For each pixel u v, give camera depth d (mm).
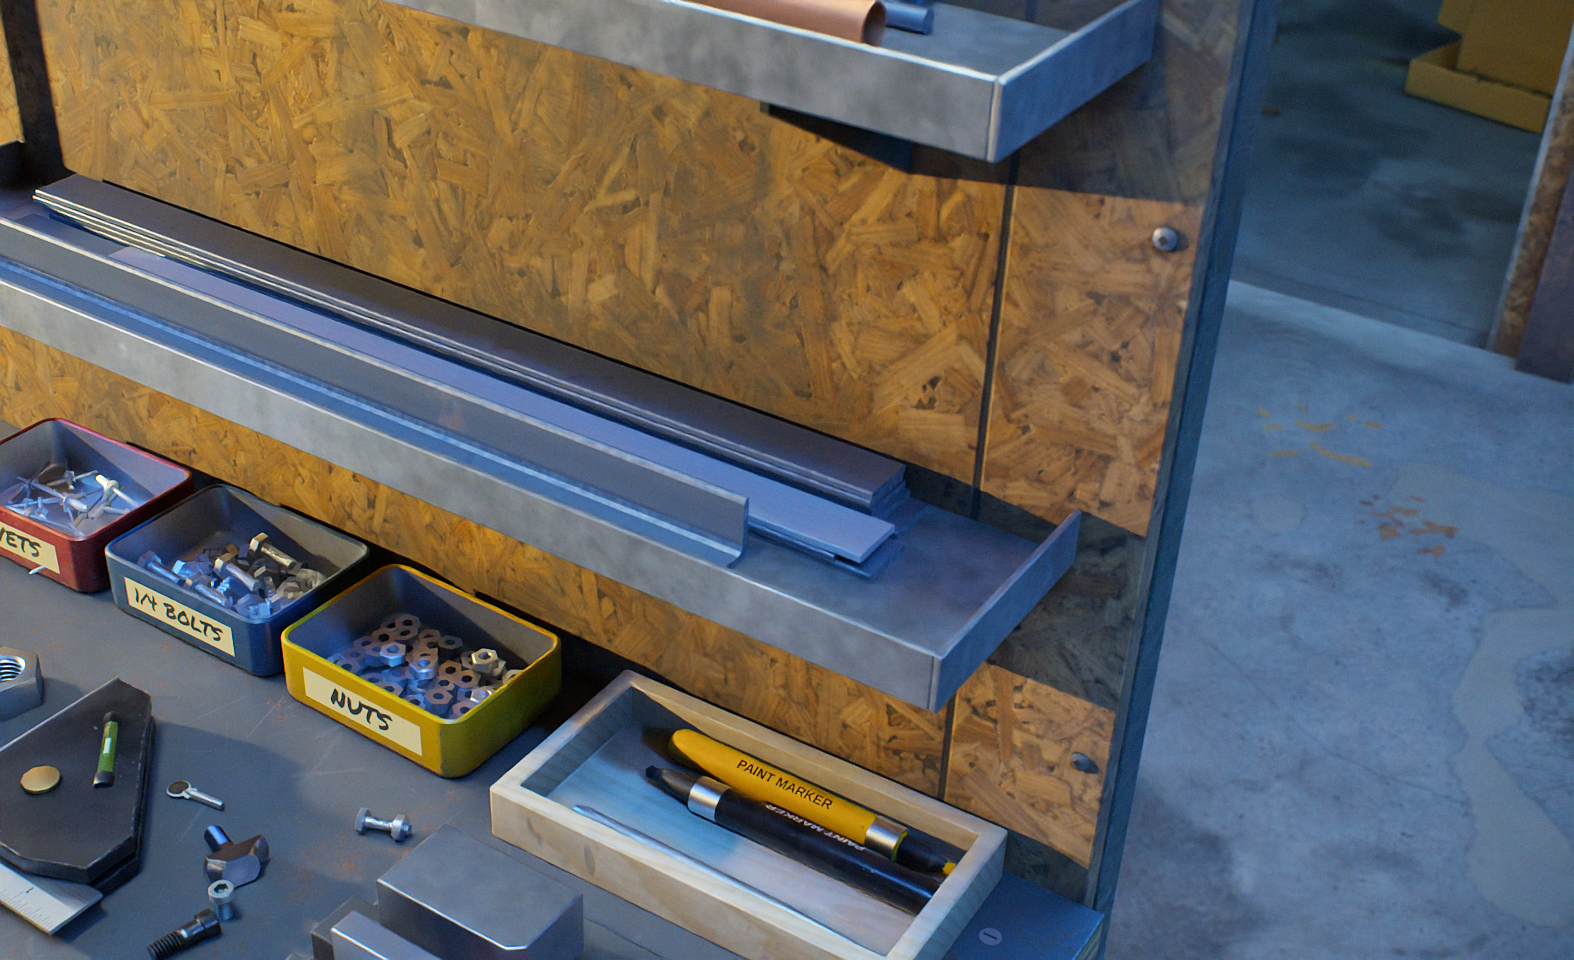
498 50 730
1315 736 2222
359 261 828
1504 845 2072
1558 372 2999
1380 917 1971
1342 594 2477
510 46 726
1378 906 1984
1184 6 571
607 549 660
